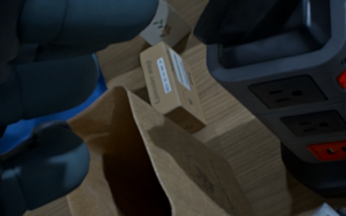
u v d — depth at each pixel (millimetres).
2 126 118
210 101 642
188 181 453
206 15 346
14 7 67
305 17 345
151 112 472
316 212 386
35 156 124
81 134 492
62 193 129
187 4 717
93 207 464
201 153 531
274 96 381
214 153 567
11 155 127
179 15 704
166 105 591
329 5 353
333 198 529
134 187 562
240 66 371
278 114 411
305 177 517
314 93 373
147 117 459
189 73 661
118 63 739
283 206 551
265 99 387
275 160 574
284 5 356
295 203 546
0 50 70
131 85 713
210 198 476
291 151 529
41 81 114
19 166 122
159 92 603
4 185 121
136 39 739
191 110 606
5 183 121
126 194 533
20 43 73
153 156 419
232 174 578
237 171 591
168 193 397
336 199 528
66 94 117
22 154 124
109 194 502
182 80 626
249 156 591
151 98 605
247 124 606
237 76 369
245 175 585
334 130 428
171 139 480
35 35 71
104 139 507
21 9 68
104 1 73
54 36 74
